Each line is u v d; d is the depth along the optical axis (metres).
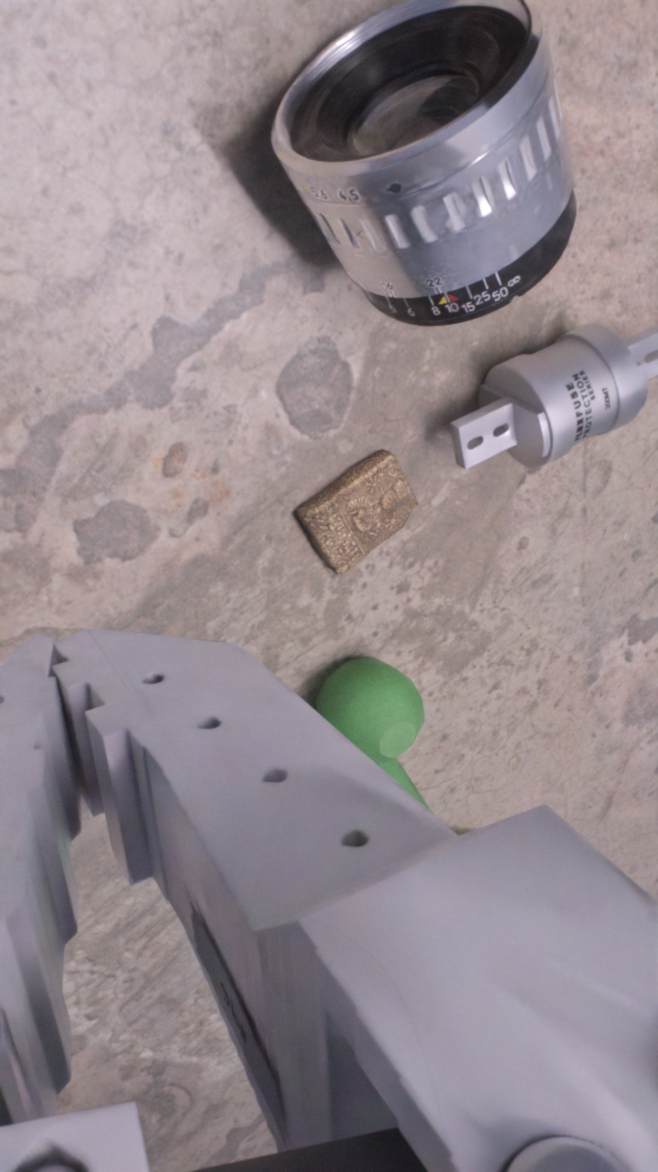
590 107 0.250
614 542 0.332
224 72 0.206
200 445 0.243
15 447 0.222
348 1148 0.052
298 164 0.191
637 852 0.434
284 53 0.210
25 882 0.073
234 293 0.229
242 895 0.069
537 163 0.189
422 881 0.057
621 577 0.342
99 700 0.094
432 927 0.054
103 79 0.196
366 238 0.196
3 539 0.231
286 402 0.249
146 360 0.227
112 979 0.317
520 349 0.276
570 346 0.263
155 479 0.242
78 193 0.204
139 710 0.091
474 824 0.369
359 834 0.074
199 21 0.199
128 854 0.095
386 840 0.073
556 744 0.369
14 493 0.227
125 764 0.090
